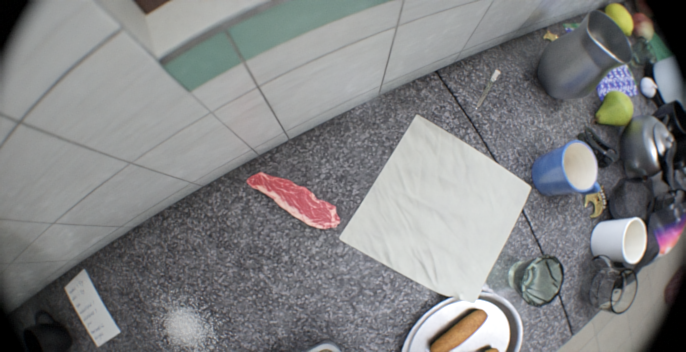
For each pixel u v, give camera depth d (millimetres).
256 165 465
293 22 213
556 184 392
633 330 1150
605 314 1187
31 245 266
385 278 438
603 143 435
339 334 426
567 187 372
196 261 444
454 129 470
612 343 1150
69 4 91
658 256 352
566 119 471
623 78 485
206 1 189
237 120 325
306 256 444
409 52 370
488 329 417
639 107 476
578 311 416
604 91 478
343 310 431
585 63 346
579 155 397
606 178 453
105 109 183
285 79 295
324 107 418
